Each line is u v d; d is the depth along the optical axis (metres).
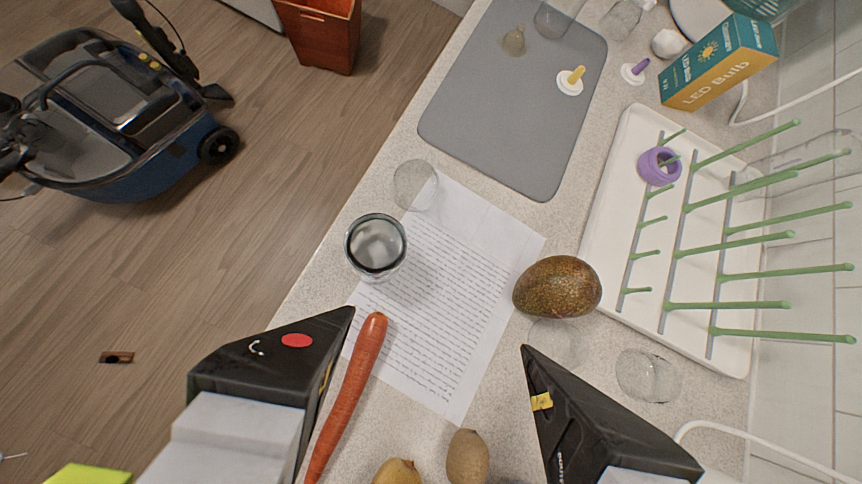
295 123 1.344
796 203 0.463
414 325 0.342
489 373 0.345
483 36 0.470
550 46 0.493
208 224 1.167
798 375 0.370
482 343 0.352
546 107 0.456
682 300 0.415
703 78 0.456
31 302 1.001
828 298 0.379
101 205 1.114
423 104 0.424
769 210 0.493
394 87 1.494
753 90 0.575
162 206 1.152
